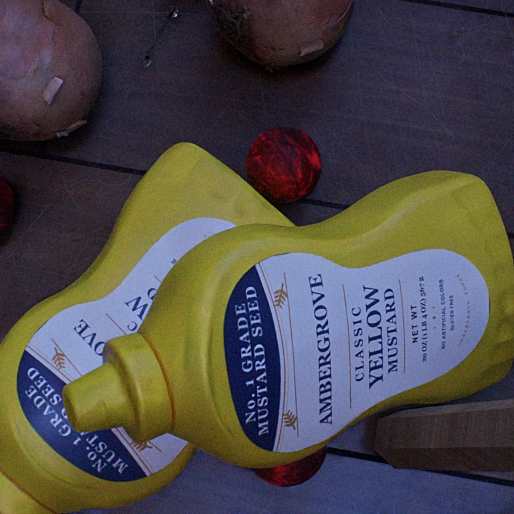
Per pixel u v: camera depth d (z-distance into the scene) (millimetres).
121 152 502
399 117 504
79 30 457
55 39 444
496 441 318
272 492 460
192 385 366
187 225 429
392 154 499
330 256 391
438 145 500
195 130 504
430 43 513
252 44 465
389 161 498
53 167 501
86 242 491
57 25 447
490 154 498
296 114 505
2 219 470
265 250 383
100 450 416
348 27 517
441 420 359
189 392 367
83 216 495
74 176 500
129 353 370
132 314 423
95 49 466
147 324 383
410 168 497
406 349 408
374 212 412
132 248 428
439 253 409
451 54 512
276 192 469
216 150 502
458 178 421
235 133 504
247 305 376
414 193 413
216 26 483
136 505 460
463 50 512
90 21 521
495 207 421
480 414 333
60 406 414
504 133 500
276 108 506
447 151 499
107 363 379
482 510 456
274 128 474
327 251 391
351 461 462
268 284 380
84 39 458
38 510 417
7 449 412
